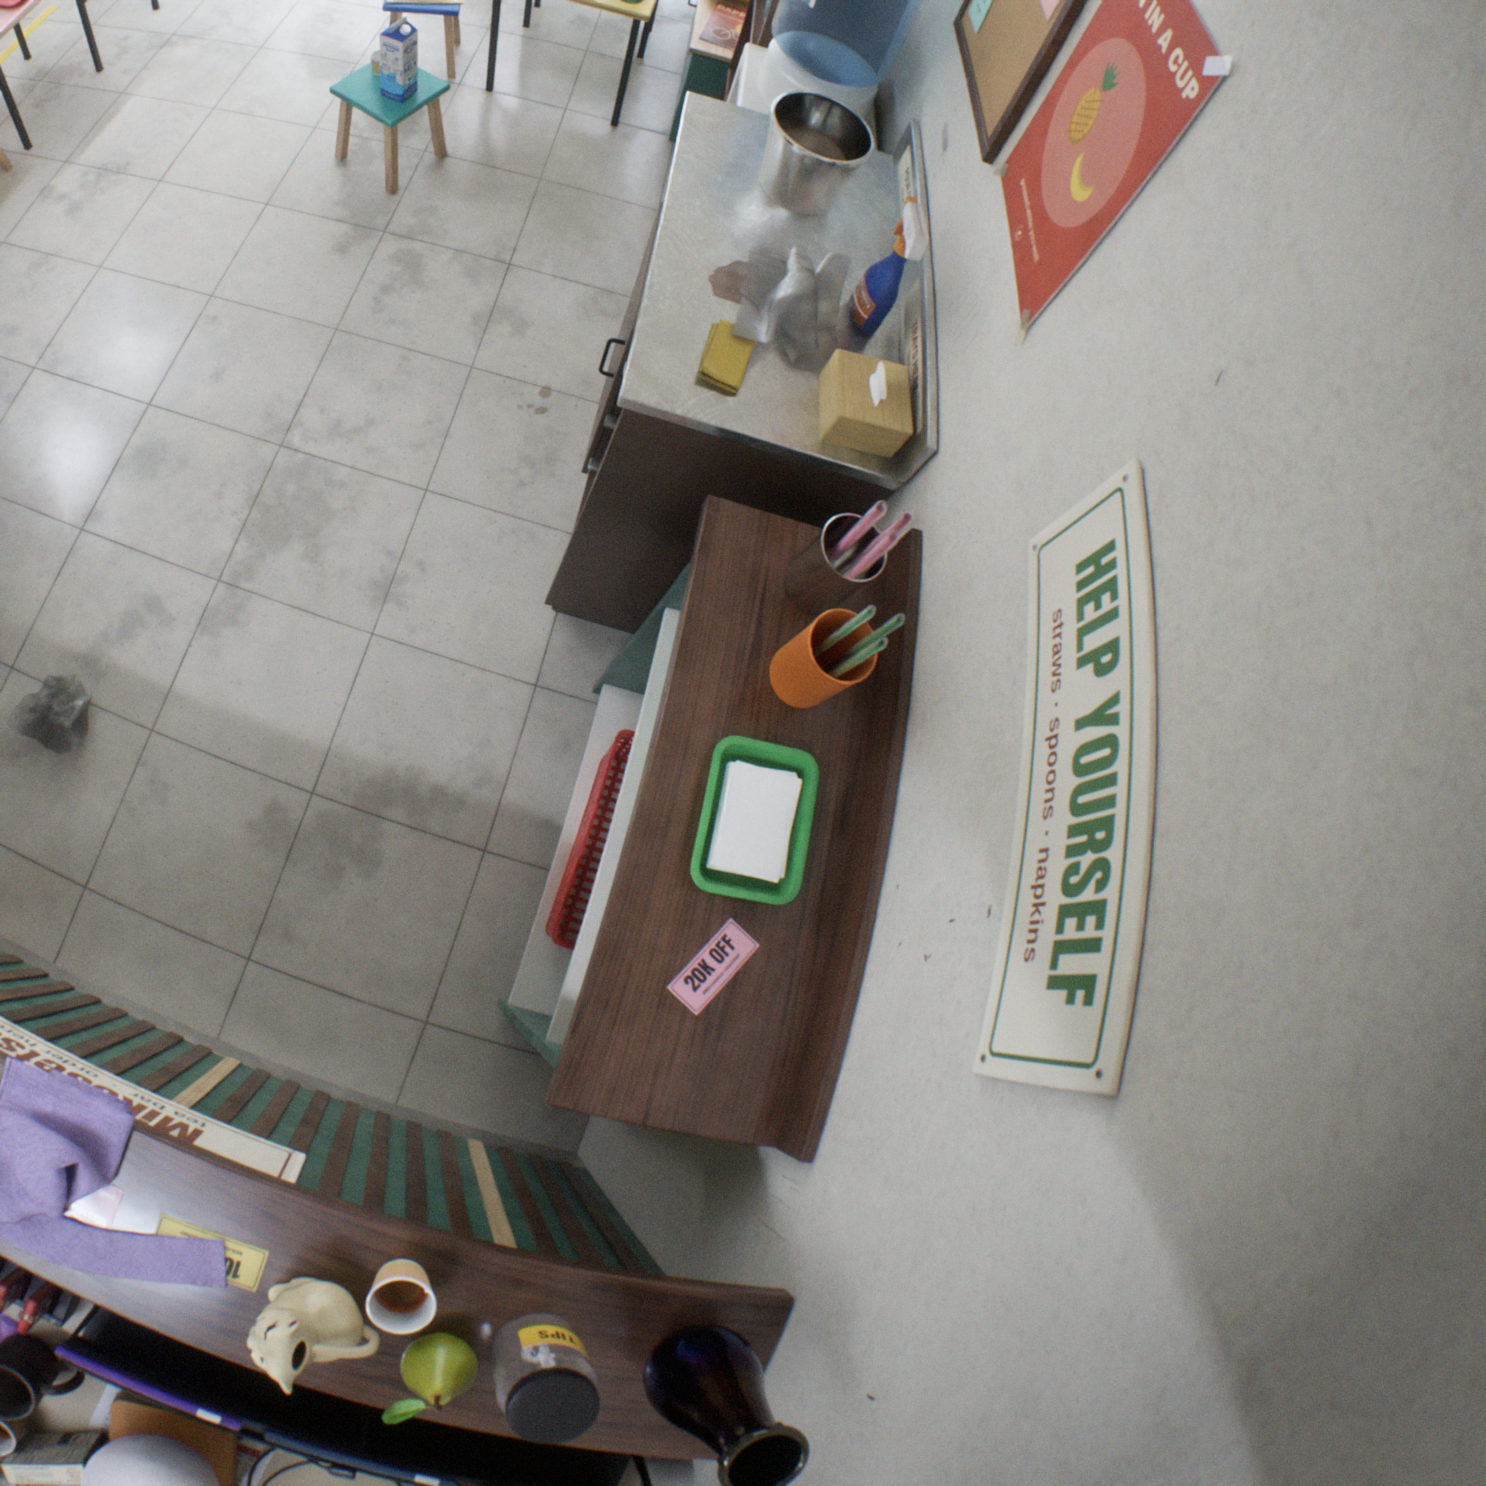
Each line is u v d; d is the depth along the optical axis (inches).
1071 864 20.48
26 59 125.30
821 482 48.61
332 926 66.62
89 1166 23.94
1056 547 27.66
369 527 85.43
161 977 63.80
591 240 104.69
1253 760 14.94
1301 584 15.02
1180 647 19.46
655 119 116.99
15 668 77.39
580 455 89.59
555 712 76.24
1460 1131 4.58
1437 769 9.03
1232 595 17.73
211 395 93.03
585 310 99.14
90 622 80.00
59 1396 22.57
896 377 45.66
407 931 66.48
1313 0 15.87
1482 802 7.55
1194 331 22.05
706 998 32.82
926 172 53.32
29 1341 23.62
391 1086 59.63
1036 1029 18.39
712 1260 29.01
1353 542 13.43
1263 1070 10.17
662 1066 31.36
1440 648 9.89
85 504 86.33
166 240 104.48
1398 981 7.85
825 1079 28.39
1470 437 10.05
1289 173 17.52
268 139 113.81
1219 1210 8.93
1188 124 23.17
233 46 125.25
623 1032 32.26
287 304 99.28
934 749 33.04
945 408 42.72
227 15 129.86
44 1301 23.25
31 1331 24.40
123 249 103.83
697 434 49.00
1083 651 24.00
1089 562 25.17
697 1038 31.94
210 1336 21.34
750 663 40.92
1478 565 9.28
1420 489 11.44
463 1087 59.59
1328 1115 7.78
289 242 104.13
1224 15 20.85
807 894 35.04
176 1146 25.59
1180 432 22.00
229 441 90.18
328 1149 42.42
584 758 70.43
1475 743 8.21
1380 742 10.91
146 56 124.54
